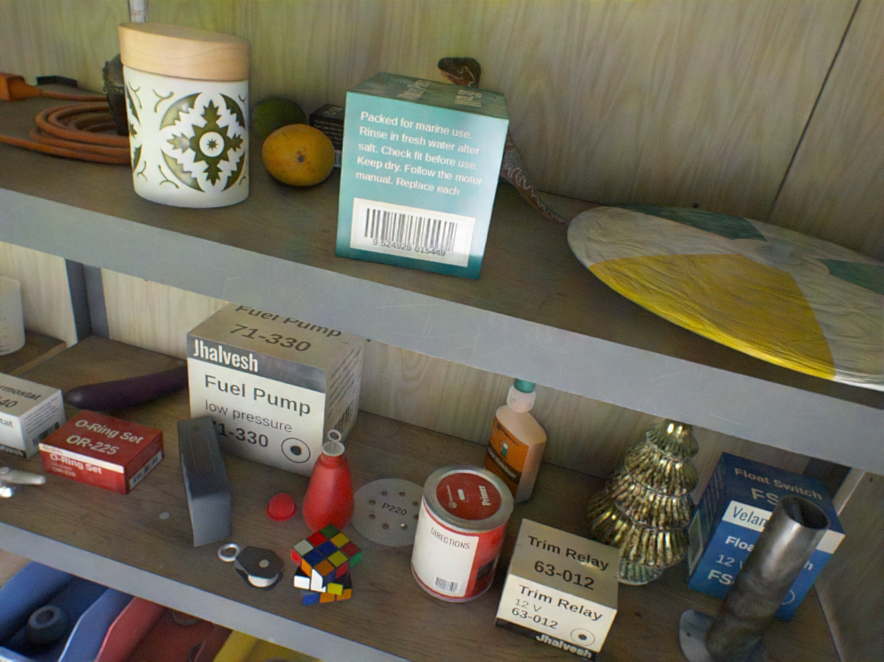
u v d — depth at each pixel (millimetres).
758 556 645
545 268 550
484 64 751
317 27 779
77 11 845
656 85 717
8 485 754
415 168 459
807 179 722
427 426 1015
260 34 800
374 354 977
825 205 730
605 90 732
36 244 524
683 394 442
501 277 514
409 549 784
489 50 743
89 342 1073
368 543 782
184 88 492
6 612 993
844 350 419
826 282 519
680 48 695
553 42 723
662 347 445
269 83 826
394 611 702
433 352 477
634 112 735
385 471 905
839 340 429
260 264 480
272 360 791
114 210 507
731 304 455
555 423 953
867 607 784
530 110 762
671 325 483
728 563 767
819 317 454
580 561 696
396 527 811
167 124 504
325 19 773
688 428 709
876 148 692
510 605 684
